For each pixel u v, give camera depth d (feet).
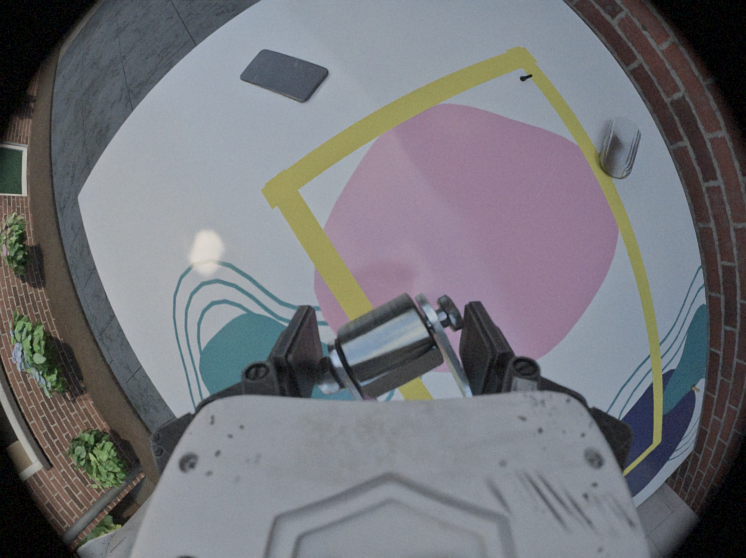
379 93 1.096
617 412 1.274
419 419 0.164
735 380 0.836
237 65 1.088
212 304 1.298
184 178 1.204
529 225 1.152
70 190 3.705
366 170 1.160
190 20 2.988
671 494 1.796
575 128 1.045
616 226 1.109
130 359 4.169
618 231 1.112
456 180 1.144
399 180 1.160
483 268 1.196
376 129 1.126
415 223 1.185
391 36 1.032
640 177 1.042
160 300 1.319
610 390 1.252
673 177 1.001
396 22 1.012
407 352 0.338
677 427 1.279
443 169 1.140
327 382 0.375
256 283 1.266
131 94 3.302
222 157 1.179
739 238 0.670
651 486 1.409
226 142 1.166
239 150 1.170
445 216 1.172
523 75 1.021
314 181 1.179
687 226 1.040
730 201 0.663
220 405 0.176
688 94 0.601
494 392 0.280
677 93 0.691
